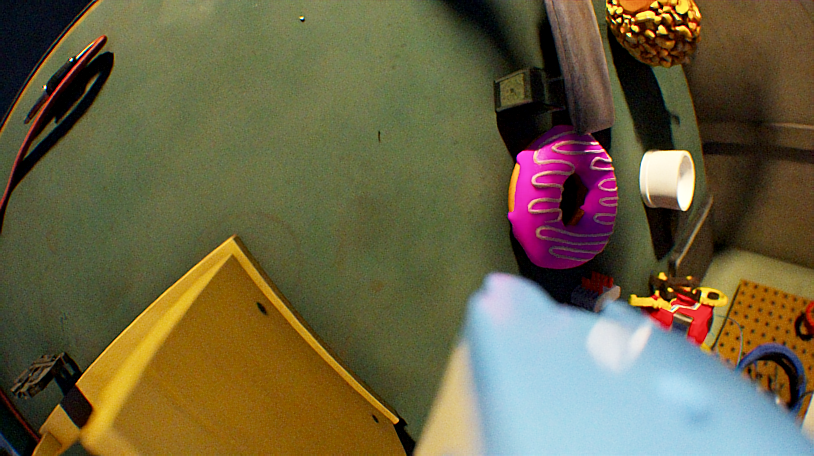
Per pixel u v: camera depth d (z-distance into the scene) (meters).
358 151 0.159
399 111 0.163
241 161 0.138
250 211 0.144
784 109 0.182
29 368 0.066
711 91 0.309
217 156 0.133
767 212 0.293
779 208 0.261
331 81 0.147
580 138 0.172
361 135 0.158
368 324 0.177
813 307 0.145
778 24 0.114
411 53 0.159
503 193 0.196
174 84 0.116
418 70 0.163
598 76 0.172
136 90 0.107
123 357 0.112
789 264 0.258
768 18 0.126
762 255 0.331
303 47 0.138
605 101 0.184
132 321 0.123
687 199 0.239
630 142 0.244
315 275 0.162
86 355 0.108
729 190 0.368
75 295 0.104
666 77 0.267
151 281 0.127
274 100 0.139
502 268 0.206
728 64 0.248
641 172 0.254
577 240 0.186
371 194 0.166
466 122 0.178
